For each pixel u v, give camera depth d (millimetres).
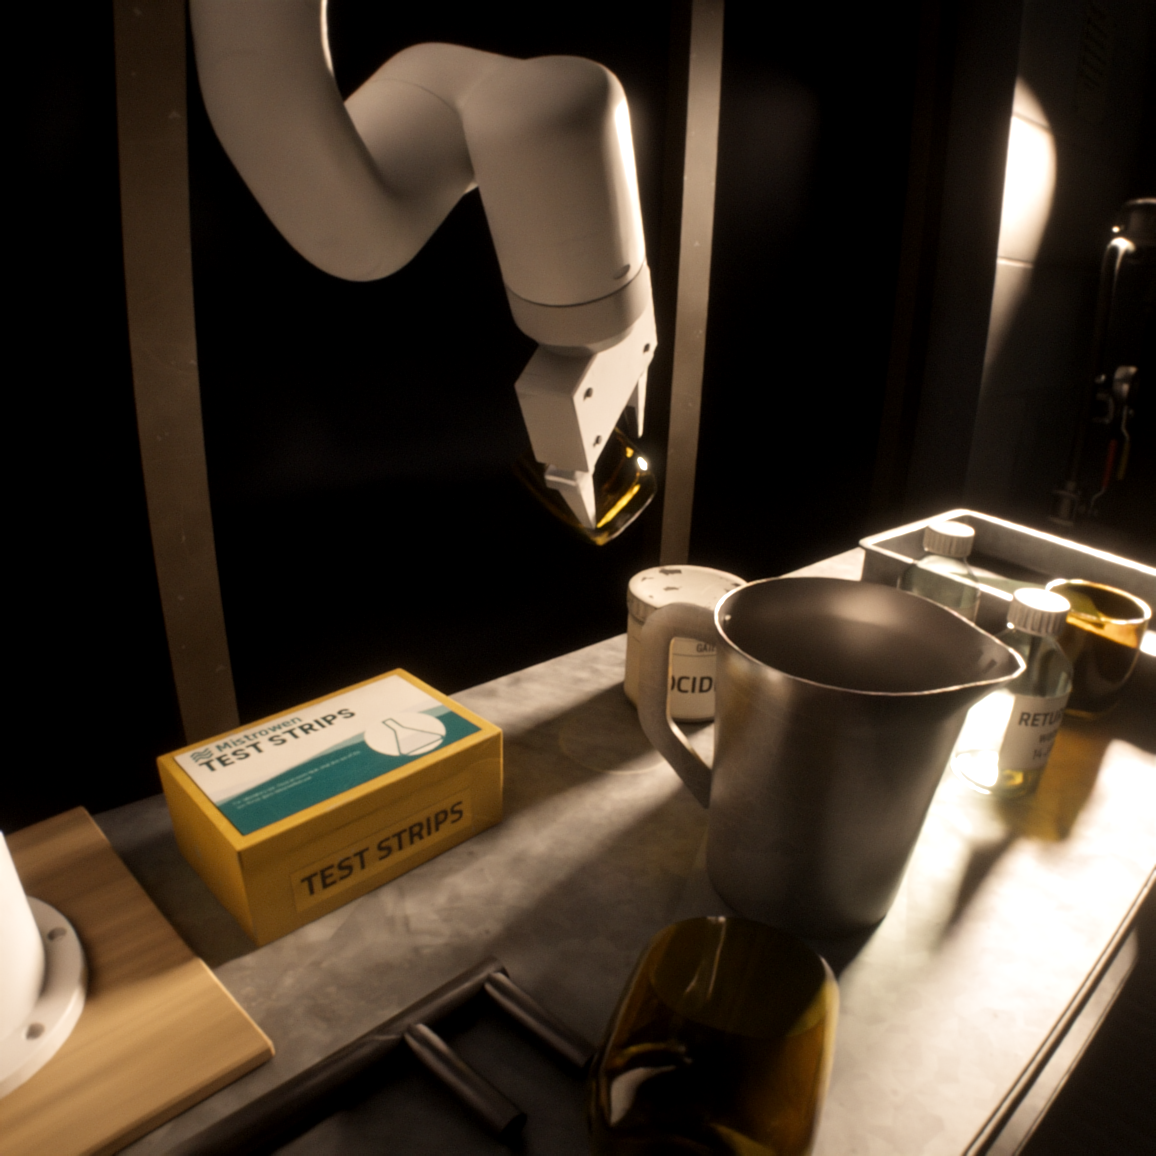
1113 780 495
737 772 369
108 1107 263
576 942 377
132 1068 280
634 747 533
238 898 356
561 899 404
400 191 351
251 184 352
